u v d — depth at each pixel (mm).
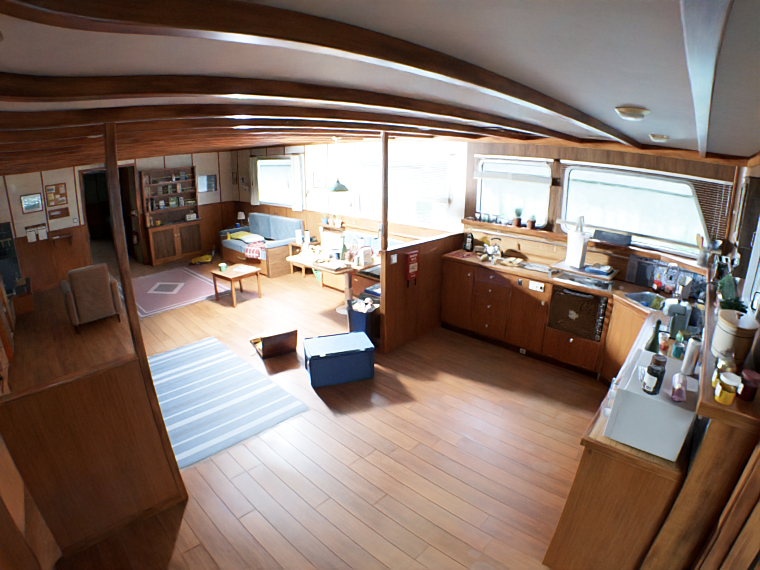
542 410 3213
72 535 1703
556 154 3900
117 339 4355
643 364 1610
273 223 7373
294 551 1953
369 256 4721
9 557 1276
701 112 937
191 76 1046
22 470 1490
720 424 1115
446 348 4330
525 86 1275
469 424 3077
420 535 2083
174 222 7576
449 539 2048
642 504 1397
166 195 7586
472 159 4596
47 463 1575
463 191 4789
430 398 3433
